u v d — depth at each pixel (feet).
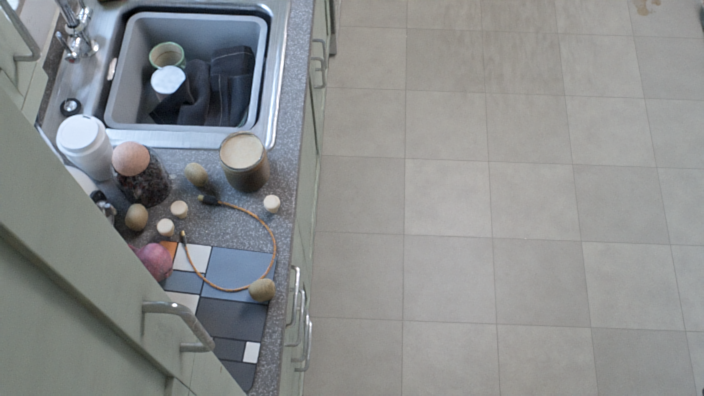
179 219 4.413
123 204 4.458
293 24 5.148
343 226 7.683
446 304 7.283
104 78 4.953
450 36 8.920
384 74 8.636
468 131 8.264
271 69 4.948
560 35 8.942
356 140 8.193
